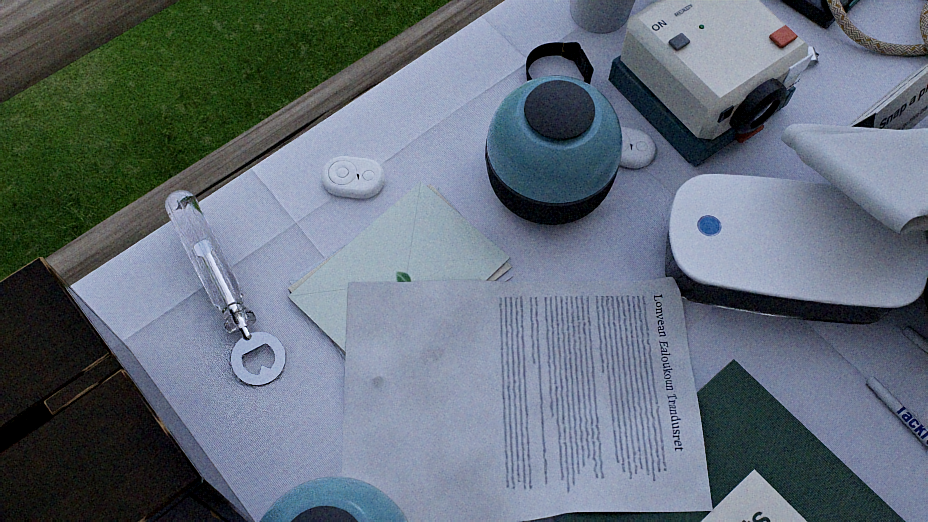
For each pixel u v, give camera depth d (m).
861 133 0.762
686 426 0.751
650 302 0.820
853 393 0.786
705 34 0.831
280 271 0.833
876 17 0.960
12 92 0.934
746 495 0.730
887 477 0.756
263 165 0.881
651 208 0.863
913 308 0.820
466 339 0.804
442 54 0.939
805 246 0.778
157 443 0.581
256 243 0.845
